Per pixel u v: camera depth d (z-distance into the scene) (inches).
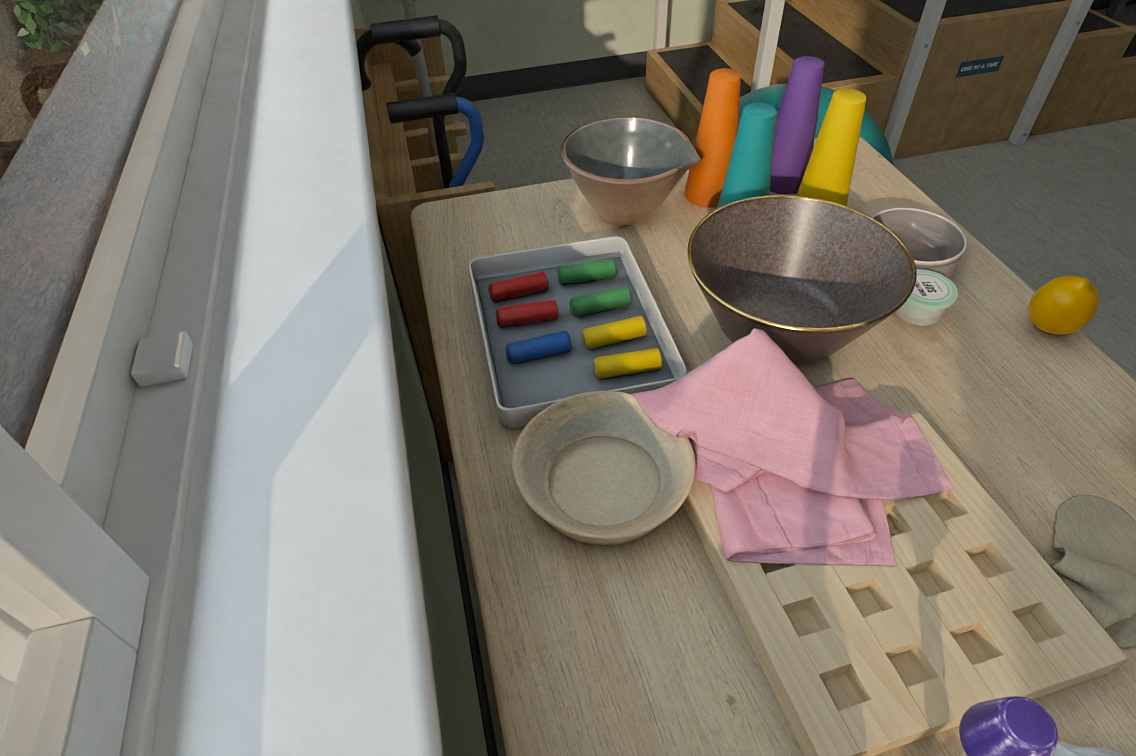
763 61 80.93
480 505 27.12
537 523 26.48
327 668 13.74
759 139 33.65
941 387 30.39
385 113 60.27
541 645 23.28
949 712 20.30
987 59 90.11
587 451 28.50
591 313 33.86
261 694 13.44
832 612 22.47
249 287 22.03
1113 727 20.95
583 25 111.31
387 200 45.08
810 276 33.66
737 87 36.13
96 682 12.09
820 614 22.63
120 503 16.11
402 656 13.84
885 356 31.79
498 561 25.45
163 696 13.48
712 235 32.27
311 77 32.60
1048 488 26.71
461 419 30.14
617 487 27.24
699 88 102.00
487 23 107.58
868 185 41.39
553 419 27.92
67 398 16.14
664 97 108.89
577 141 38.96
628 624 23.66
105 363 17.26
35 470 11.63
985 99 94.57
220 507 16.41
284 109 30.44
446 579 40.44
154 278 21.30
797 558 23.71
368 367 19.40
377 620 14.37
